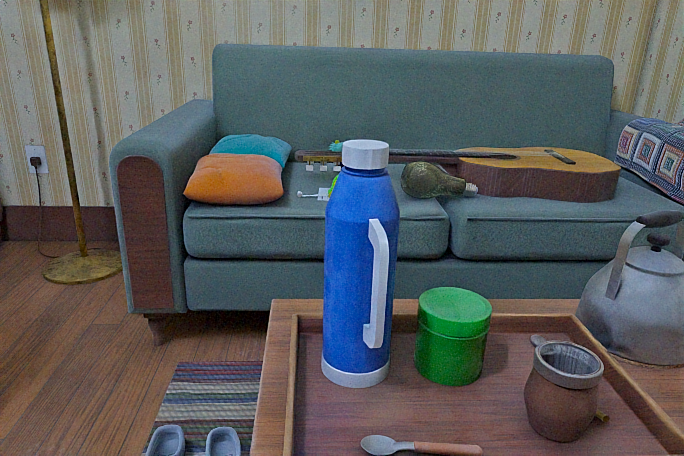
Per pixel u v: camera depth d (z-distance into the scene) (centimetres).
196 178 134.1
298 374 69.9
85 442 117.1
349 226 60.0
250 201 136.6
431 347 67.7
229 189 134.2
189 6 194.9
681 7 190.8
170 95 206.0
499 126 194.4
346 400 65.2
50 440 117.3
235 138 172.5
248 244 138.1
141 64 201.3
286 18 198.3
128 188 129.7
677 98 192.5
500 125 194.3
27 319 164.8
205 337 158.3
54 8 192.6
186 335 159.0
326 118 190.0
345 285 62.8
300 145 191.0
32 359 145.3
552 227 141.5
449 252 152.1
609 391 68.5
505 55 193.3
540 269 147.4
